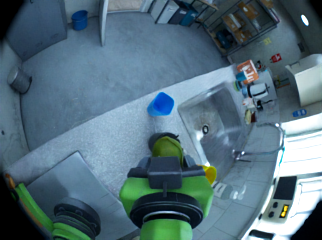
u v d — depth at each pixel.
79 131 0.277
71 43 0.996
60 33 0.783
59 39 0.858
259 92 0.814
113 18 1.386
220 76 0.700
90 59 1.124
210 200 0.075
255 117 0.761
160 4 1.471
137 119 0.381
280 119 0.608
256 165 0.436
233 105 0.727
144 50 1.532
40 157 0.171
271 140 0.509
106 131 0.322
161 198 0.066
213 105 0.846
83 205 0.184
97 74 1.146
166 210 0.062
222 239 0.160
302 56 0.937
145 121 0.393
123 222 0.235
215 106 0.855
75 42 1.029
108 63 1.236
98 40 1.210
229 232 0.178
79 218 0.127
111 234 0.188
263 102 1.062
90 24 1.168
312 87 0.305
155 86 1.486
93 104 1.068
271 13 0.984
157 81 1.518
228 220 0.239
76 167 0.231
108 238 0.172
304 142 0.320
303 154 0.270
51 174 0.171
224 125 0.849
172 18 1.828
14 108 0.361
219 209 0.324
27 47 0.424
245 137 0.671
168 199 0.065
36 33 0.427
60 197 0.158
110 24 1.341
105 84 1.176
